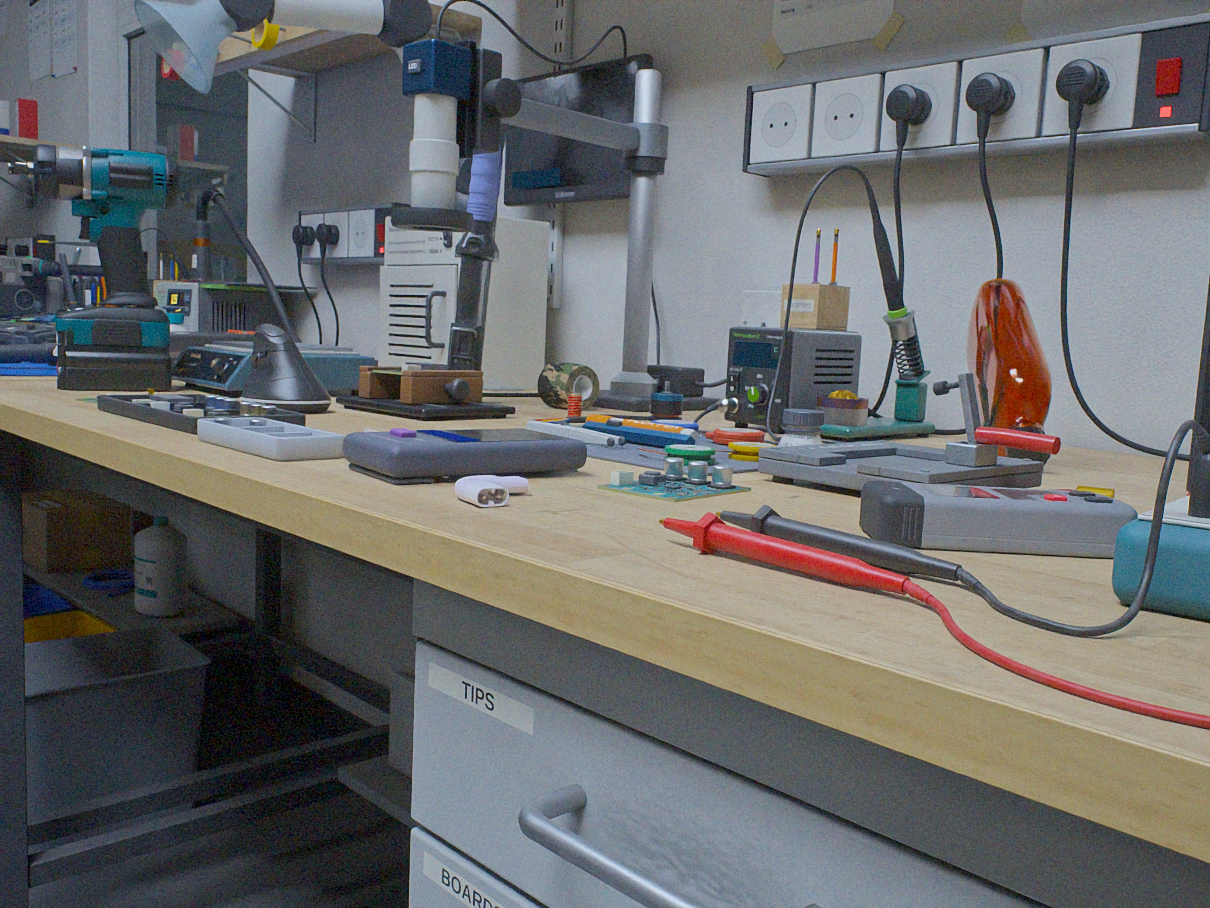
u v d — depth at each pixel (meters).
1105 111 0.989
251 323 2.154
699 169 1.413
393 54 1.918
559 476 0.697
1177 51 0.946
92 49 3.025
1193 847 0.265
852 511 0.613
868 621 0.378
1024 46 1.042
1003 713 0.299
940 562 0.441
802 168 1.253
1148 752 0.272
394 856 1.717
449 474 0.646
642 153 1.284
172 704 1.671
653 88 1.287
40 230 3.402
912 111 1.097
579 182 1.504
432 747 0.560
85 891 1.573
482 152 1.114
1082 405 1.017
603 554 0.467
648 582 0.420
